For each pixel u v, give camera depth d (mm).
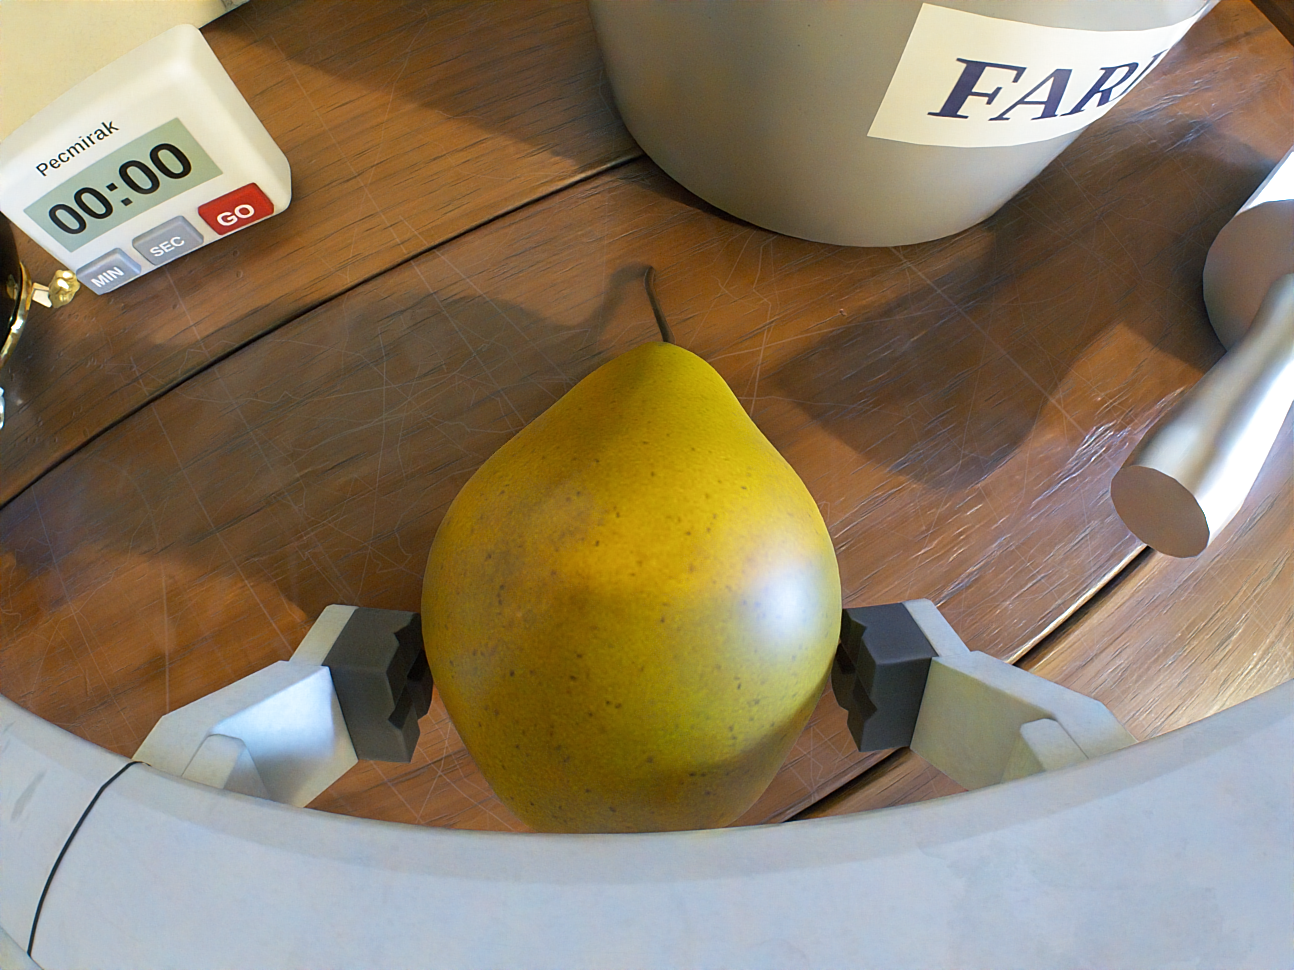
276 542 122
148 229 127
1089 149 184
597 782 66
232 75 170
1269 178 148
